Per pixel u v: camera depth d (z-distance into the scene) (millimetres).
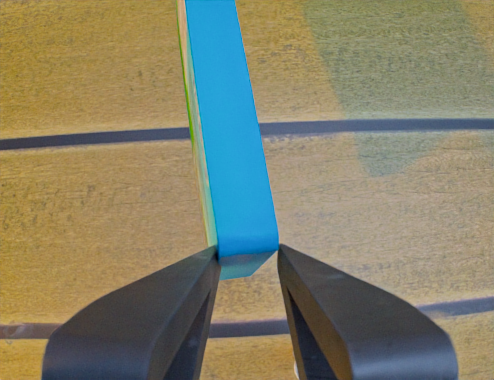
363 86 319
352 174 307
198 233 297
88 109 310
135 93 313
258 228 129
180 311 89
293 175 306
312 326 96
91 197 299
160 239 295
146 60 318
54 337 71
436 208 304
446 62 325
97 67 316
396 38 327
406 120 315
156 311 85
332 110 315
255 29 325
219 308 288
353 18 329
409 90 320
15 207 296
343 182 306
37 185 299
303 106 315
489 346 288
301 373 111
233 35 149
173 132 309
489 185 309
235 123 138
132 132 308
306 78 319
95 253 292
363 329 76
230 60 145
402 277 295
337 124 313
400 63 324
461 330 289
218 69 144
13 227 294
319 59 322
